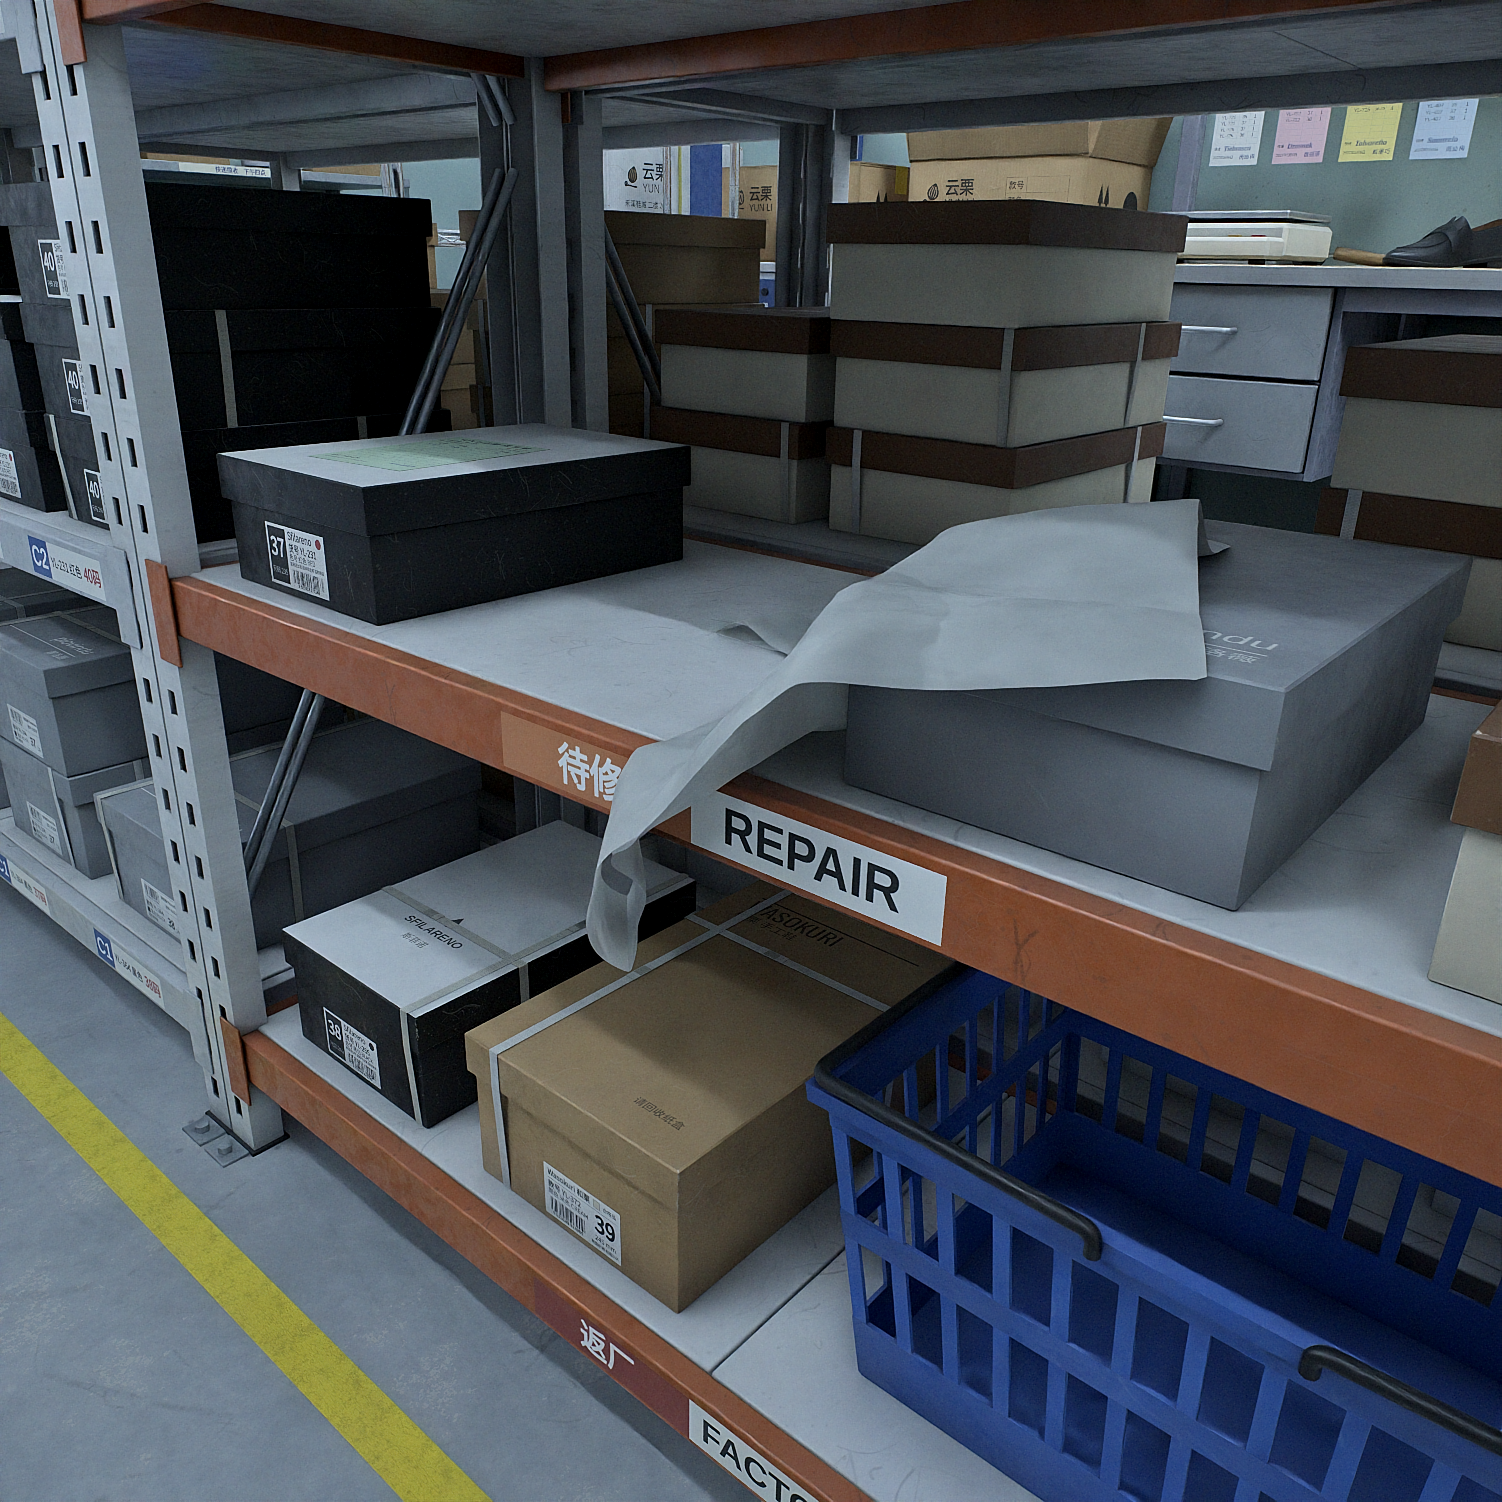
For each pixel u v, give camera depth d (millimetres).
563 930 1068
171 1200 1088
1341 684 501
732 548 1084
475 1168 947
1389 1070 418
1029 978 508
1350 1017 422
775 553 1071
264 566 919
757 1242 873
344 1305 983
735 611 887
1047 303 1010
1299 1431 740
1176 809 486
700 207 2889
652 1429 884
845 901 564
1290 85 1093
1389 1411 508
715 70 965
